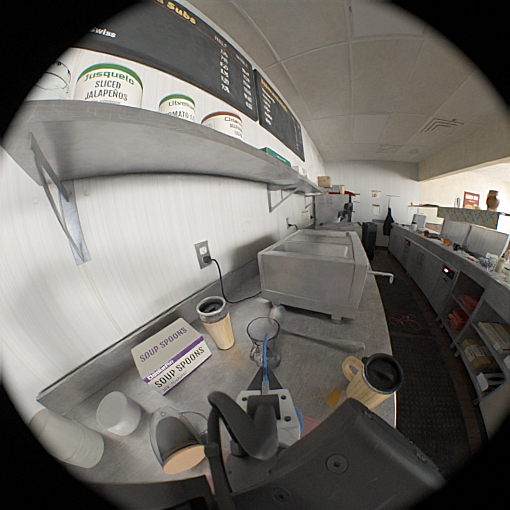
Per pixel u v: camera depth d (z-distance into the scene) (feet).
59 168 0.290
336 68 1.761
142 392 0.727
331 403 0.700
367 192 10.798
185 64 0.739
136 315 1.152
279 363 1.134
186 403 0.738
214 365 1.130
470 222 2.308
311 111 4.255
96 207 0.728
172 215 1.462
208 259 1.901
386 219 10.507
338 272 1.373
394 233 9.103
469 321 1.557
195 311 1.780
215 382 0.958
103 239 0.836
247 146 1.035
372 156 8.498
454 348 1.960
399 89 1.675
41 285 0.346
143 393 0.721
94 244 0.765
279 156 2.268
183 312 1.611
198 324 1.689
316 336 1.349
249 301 2.137
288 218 4.517
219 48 0.909
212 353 1.267
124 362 0.888
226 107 1.679
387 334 1.146
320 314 1.697
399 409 1.490
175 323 1.267
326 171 12.046
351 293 1.365
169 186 1.346
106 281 0.884
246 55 1.493
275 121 2.975
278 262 1.711
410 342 3.020
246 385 0.941
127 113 0.280
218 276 2.257
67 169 0.352
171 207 1.430
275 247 2.009
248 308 1.978
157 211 1.290
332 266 1.387
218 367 1.111
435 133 2.786
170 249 1.505
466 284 2.185
